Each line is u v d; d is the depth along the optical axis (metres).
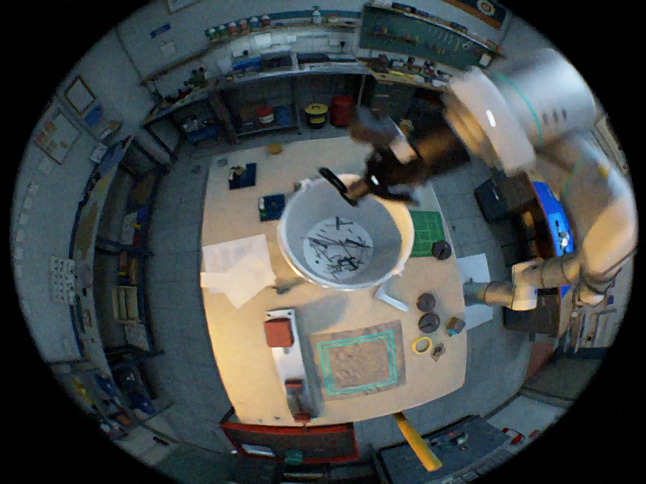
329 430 0.436
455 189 1.713
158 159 1.591
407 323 0.611
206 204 0.751
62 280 0.425
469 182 1.755
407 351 0.575
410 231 0.426
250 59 1.081
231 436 0.395
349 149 0.844
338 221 0.708
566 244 0.694
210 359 1.188
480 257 0.842
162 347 1.170
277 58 1.032
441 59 1.101
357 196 0.262
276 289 0.650
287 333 0.522
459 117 0.112
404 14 0.577
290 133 1.902
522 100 0.059
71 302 0.458
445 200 1.666
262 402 0.495
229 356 0.560
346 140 0.863
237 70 1.001
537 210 1.215
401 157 0.185
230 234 0.710
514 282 0.464
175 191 1.682
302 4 0.530
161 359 1.120
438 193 1.688
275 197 0.746
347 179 0.477
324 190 0.514
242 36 0.812
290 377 0.526
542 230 1.171
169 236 1.524
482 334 1.244
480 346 1.203
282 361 0.547
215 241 0.700
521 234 1.526
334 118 1.831
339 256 0.679
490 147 0.109
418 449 0.245
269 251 0.689
